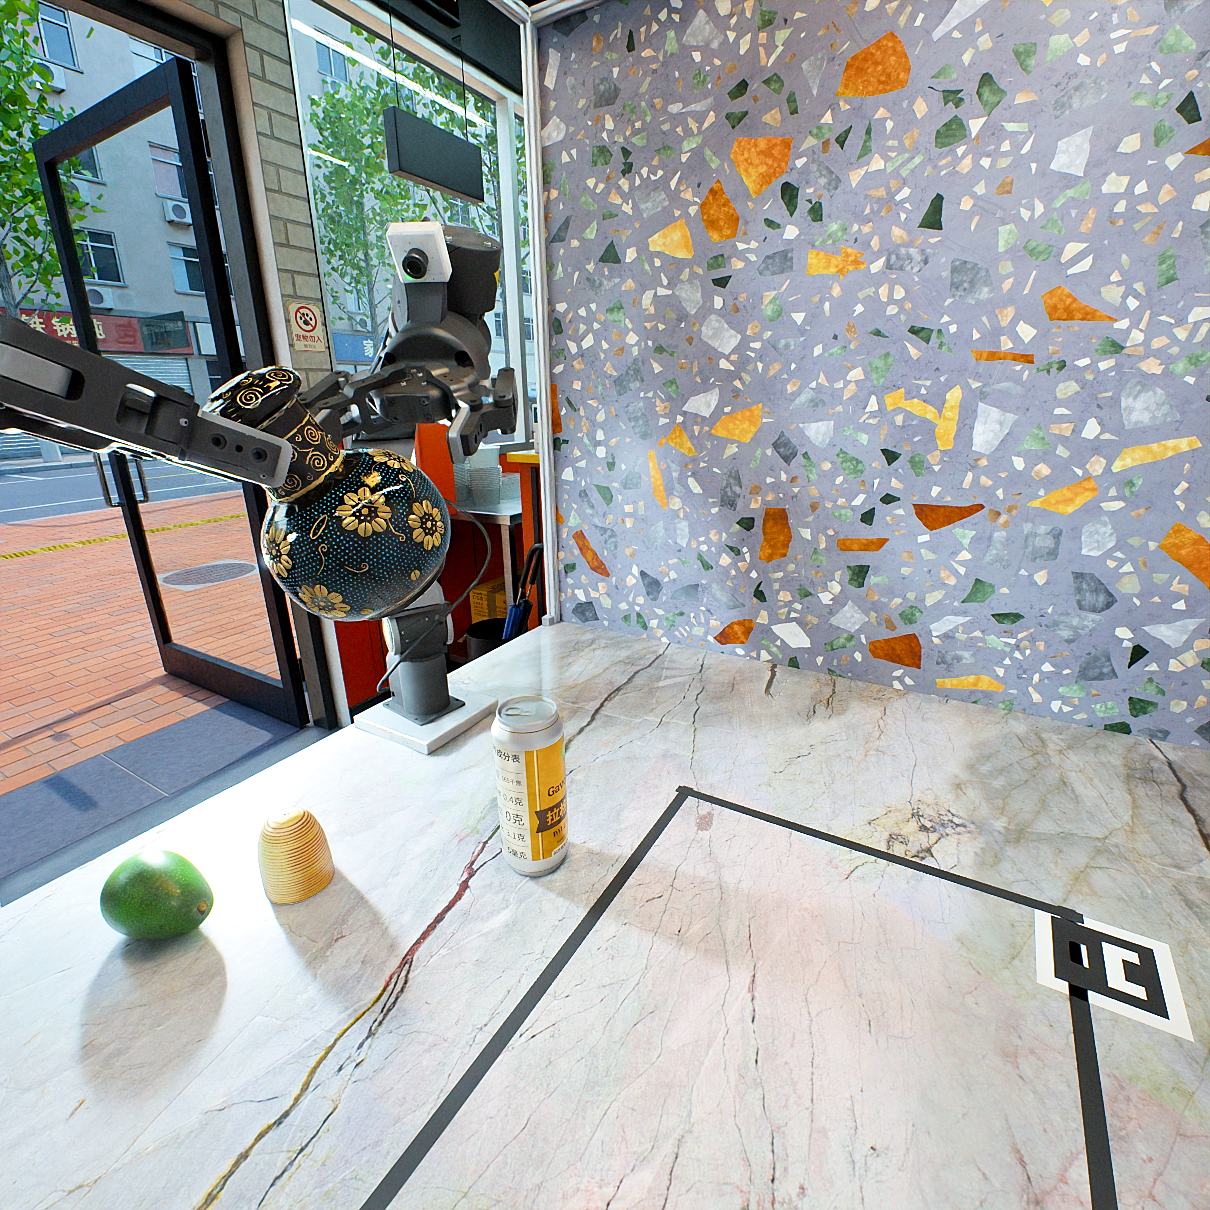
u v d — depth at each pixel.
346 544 0.284
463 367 0.447
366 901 0.555
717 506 1.012
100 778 2.135
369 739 0.824
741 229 0.872
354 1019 0.447
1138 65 0.624
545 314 1.065
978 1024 0.435
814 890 0.561
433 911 0.544
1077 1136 0.364
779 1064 0.412
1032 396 0.755
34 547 5.763
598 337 1.034
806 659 1.008
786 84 0.792
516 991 0.468
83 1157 0.359
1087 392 0.726
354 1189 0.347
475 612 2.654
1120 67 0.632
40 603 4.083
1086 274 0.696
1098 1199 0.333
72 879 0.581
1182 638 0.745
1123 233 0.669
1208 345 0.660
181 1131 0.374
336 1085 0.402
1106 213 0.672
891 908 0.539
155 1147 0.366
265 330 1.984
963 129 0.714
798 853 0.607
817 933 0.515
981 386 0.780
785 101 0.798
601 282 1.003
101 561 5.183
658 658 1.069
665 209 0.918
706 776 0.734
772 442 0.936
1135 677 0.782
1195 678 0.750
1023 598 0.823
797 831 0.638
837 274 0.827
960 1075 0.402
